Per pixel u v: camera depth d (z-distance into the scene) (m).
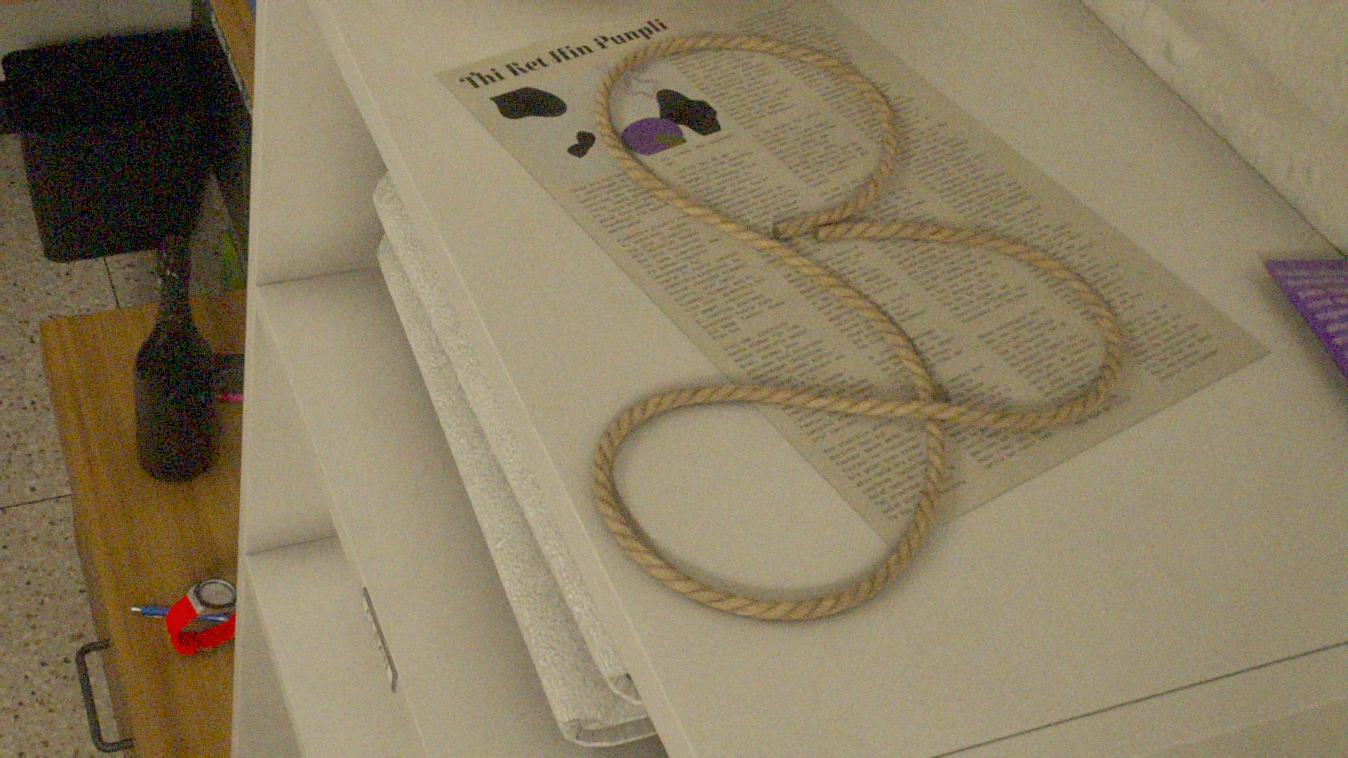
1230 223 0.718
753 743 0.506
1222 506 0.598
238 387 1.910
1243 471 0.612
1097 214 0.713
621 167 0.700
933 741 0.513
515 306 0.633
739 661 0.527
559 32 0.768
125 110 2.729
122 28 2.842
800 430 0.601
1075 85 0.782
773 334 0.636
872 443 0.601
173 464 1.784
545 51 0.755
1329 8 0.703
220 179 2.843
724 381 0.616
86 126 2.484
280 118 0.935
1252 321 0.673
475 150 0.698
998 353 0.642
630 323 0.633
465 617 0.861
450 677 0.834
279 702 1.374
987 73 0.781
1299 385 0.649
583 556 0.562
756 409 0.607
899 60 0.780
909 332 0.645
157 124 2.532
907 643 0.539
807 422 0.605
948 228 0.684
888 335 0.637
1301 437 0.628
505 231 0.663
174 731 1.595
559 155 0.701
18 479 2.369
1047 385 0.632
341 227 1.012
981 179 0.721
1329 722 0.556
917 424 0.610
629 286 0.648
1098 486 0.598
